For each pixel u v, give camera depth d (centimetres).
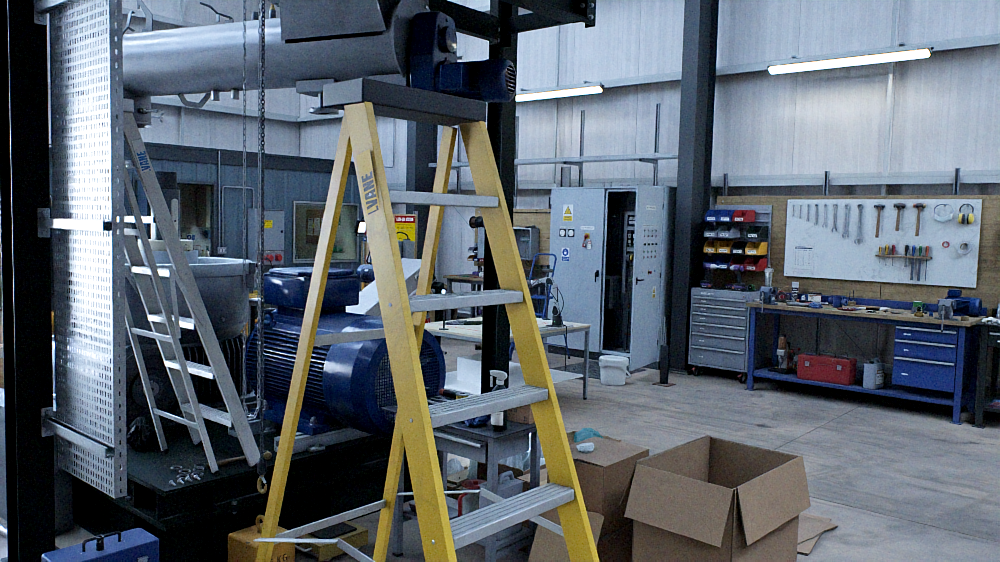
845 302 780.2
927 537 430.4
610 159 967.3
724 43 919.4
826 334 856.3
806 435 639.0
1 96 349.0
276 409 455.3
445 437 359.5
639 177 1000.5
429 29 370.6
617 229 991.5
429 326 705.6
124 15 1218.4
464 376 708.7
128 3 1221.7
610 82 999.9
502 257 209.9
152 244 488.8
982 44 733.6
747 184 887.2
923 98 785.5
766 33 886.5
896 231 779.6
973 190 760.3
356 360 397.9
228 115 1360.5
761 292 791.7
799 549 407.0
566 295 994.8
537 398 199.6
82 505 431.9
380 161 180.6
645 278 866.4
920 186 790.3
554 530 208.8
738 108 911.4
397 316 174.7
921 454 592.1
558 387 803.7
